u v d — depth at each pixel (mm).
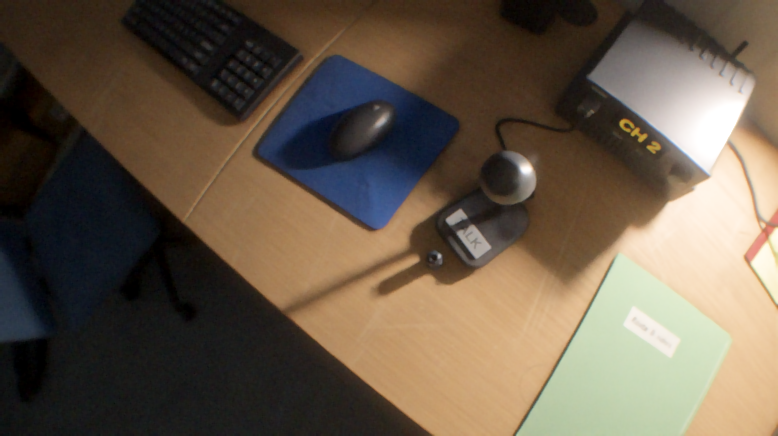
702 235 473
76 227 759
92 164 735
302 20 457
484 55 460
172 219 1208
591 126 432
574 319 484
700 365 478
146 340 1240
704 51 336
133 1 450
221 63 447
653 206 472
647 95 345
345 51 461
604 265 479
